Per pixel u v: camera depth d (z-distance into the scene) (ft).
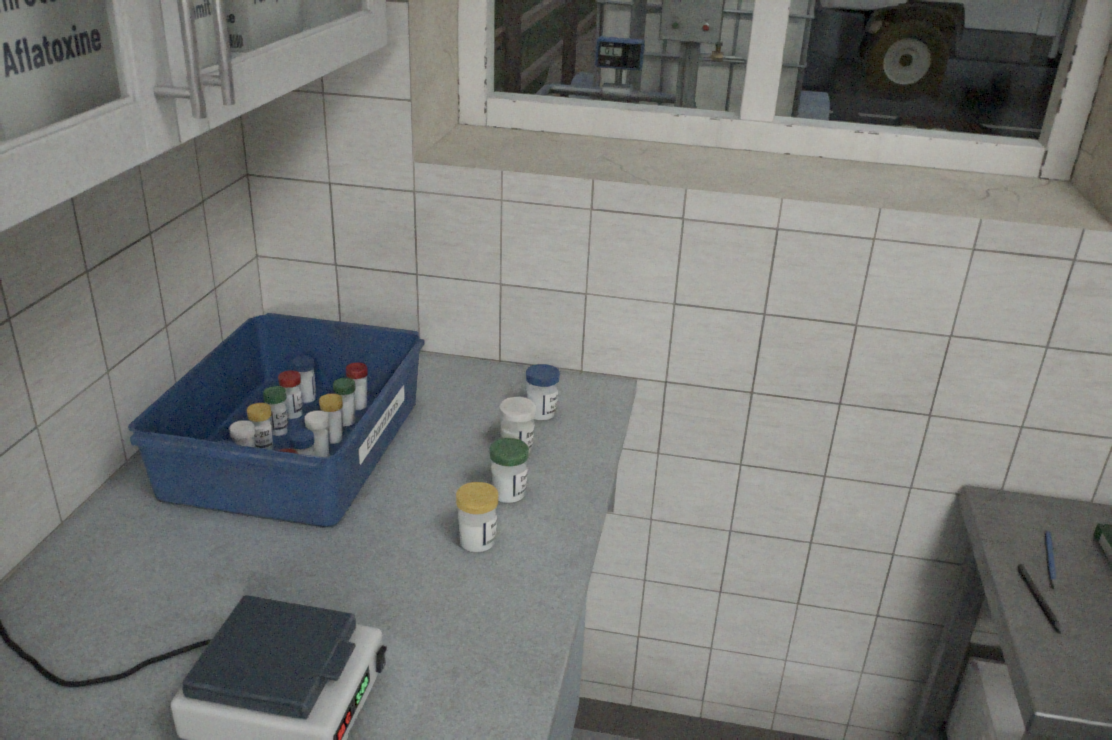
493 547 4.146
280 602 3.393
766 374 5.385
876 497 5.625
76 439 4.185
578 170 5.177
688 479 5.805
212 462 4.122
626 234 5.151
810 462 5.596
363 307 5.659
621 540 6.111
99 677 3.404
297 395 4.909
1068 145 5.331
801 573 5.976
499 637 3.673
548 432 4.987
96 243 4.152
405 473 4.604
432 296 5.541
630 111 5.692
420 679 3.469
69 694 3.330
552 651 3.621
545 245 5.266
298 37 3.537
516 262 5.345
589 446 4.886
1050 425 5.215
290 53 3.464
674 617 6.327
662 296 5.280
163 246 4.663
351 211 5.383
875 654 6.168
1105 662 4.236
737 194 4.940
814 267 5.046
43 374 3.920
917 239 4.878
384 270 5.519
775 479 5.693
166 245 4.688
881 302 5.068
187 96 2.661
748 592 6.120
